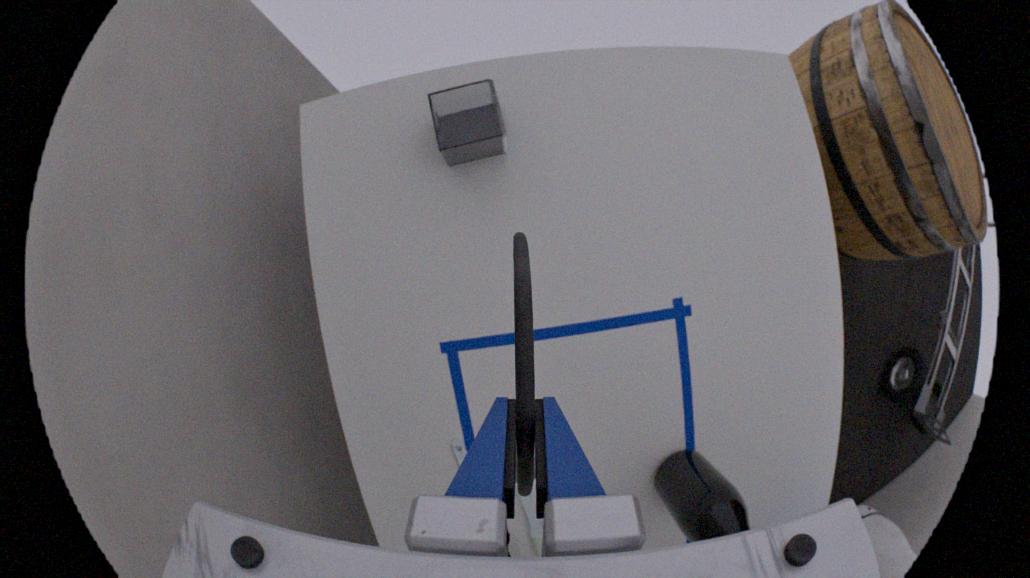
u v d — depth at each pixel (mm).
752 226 545
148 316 364
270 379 631
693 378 552
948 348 993
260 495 514
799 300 548
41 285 164
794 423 553
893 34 380
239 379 542
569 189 547
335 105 546
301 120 546
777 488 557
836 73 613
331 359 556
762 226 545
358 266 552
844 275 1251
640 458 556
